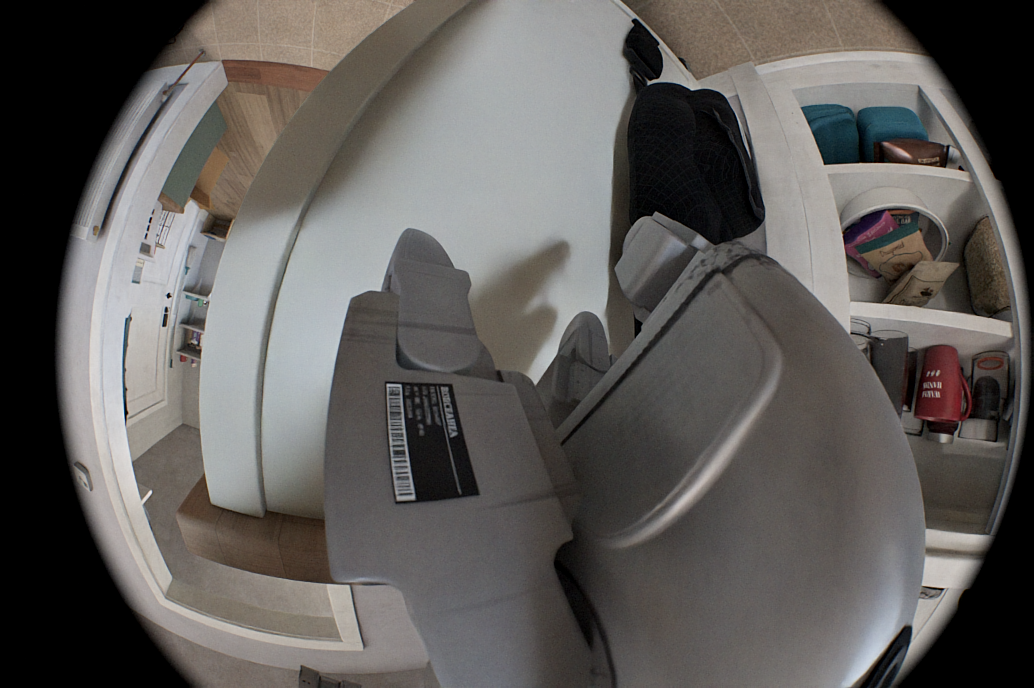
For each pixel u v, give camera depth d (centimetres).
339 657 47.7
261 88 31.2
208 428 6.3
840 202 23.9
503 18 12.5
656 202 17.3
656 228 6.2
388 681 54.0
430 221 13.3
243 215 6.7
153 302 70.4
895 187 12.5
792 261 24.7
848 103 14.3
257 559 6.1
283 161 7.3
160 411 86.7
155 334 79.2
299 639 38.3
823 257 22.0
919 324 11.5
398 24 7.9
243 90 26.7
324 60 32.9
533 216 17.0
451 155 13.3
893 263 18.6
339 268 10.9
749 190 16.4
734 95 31.7
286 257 8.9
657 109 17.1
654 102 17.5
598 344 11.6
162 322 88.7
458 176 13.8
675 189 16.8
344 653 49.8
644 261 6.1
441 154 12.9
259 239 7.5
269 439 9.1
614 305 22.2
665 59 28.3
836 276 20.5
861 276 30.4
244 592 51.2
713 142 15.5
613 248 21.7
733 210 18.8
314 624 50.3
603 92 19.9
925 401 11.8
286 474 9.5
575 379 9.1
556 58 16.3
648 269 6.1
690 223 17.3
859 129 16.1
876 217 17.5
